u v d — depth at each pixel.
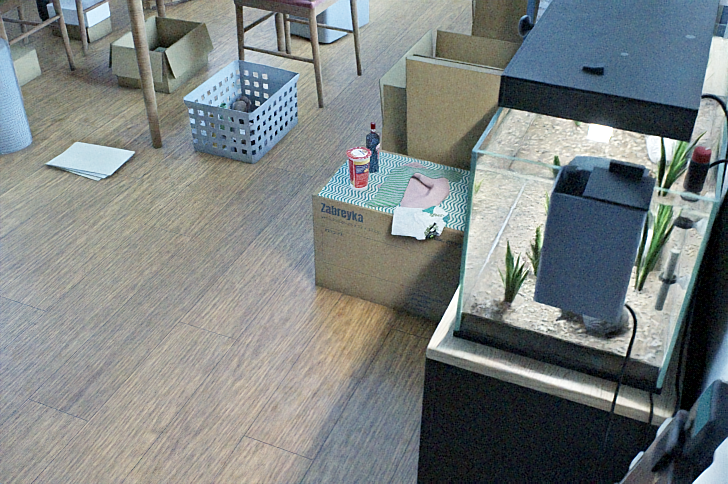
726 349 0.993
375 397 2.109
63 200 2.851
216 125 3.026
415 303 2.345
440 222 2.170
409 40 4.052
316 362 2.211
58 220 2.751
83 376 2.161
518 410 1.203
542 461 1.243
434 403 1.268
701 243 0.975
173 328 2.317
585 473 1.221
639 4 1.325
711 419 0.475
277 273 2.526
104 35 4.070
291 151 3.143
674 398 1.120
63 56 3.861
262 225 2.737
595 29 1.235
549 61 1.136
